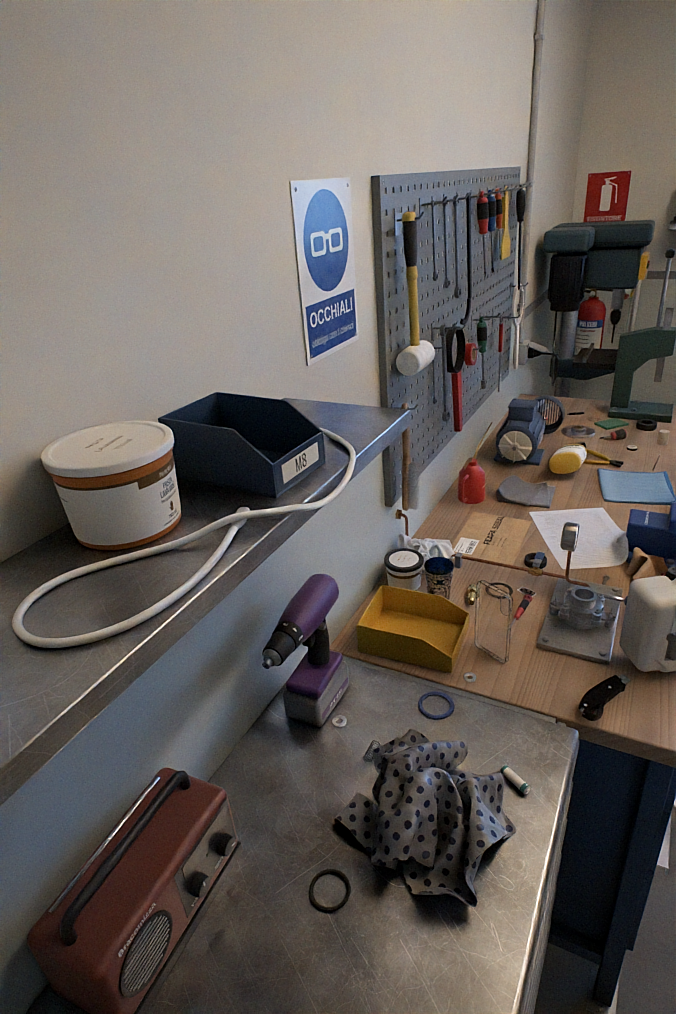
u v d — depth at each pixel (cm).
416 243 124.0
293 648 93.6
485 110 167.7
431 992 70.1
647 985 149.3
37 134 56.3
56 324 61.1
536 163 229.6
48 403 61.7
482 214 162.6
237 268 84.6
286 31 86.0
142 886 69.5
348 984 71.4
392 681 113.9
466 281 170.7
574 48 257.4
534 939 74.5
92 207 62.6
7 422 58.1
